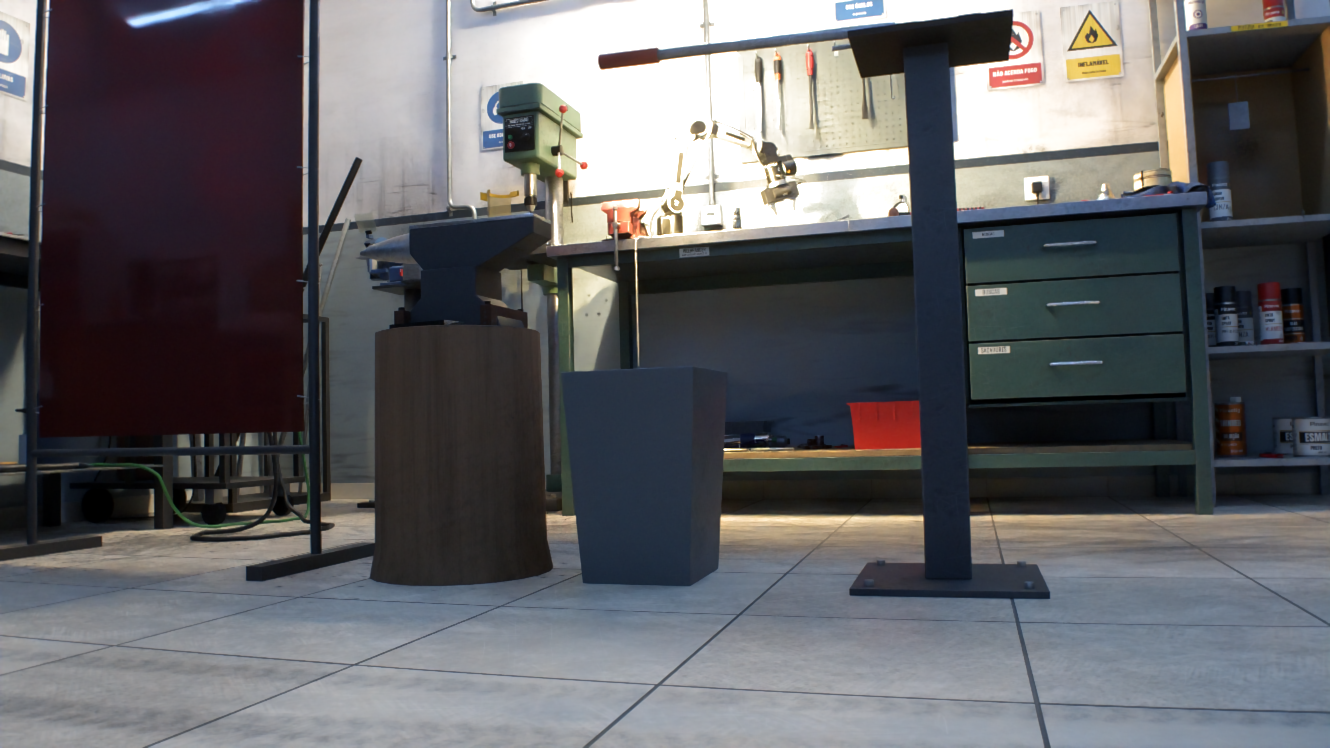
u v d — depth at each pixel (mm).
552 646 1299
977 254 2839
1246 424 3186
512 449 1906
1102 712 931
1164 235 2686
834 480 3593
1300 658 1090
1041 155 3422
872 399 3568
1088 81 3383
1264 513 2601
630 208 3131
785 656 1209
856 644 1261
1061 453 2753
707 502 1860
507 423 1903
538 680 1124
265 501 3769
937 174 1705
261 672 1181
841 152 3623
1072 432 3354
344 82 4332
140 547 2530
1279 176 3136
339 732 939
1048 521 2613
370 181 4266
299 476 3446
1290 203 3123
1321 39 2848
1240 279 3209
